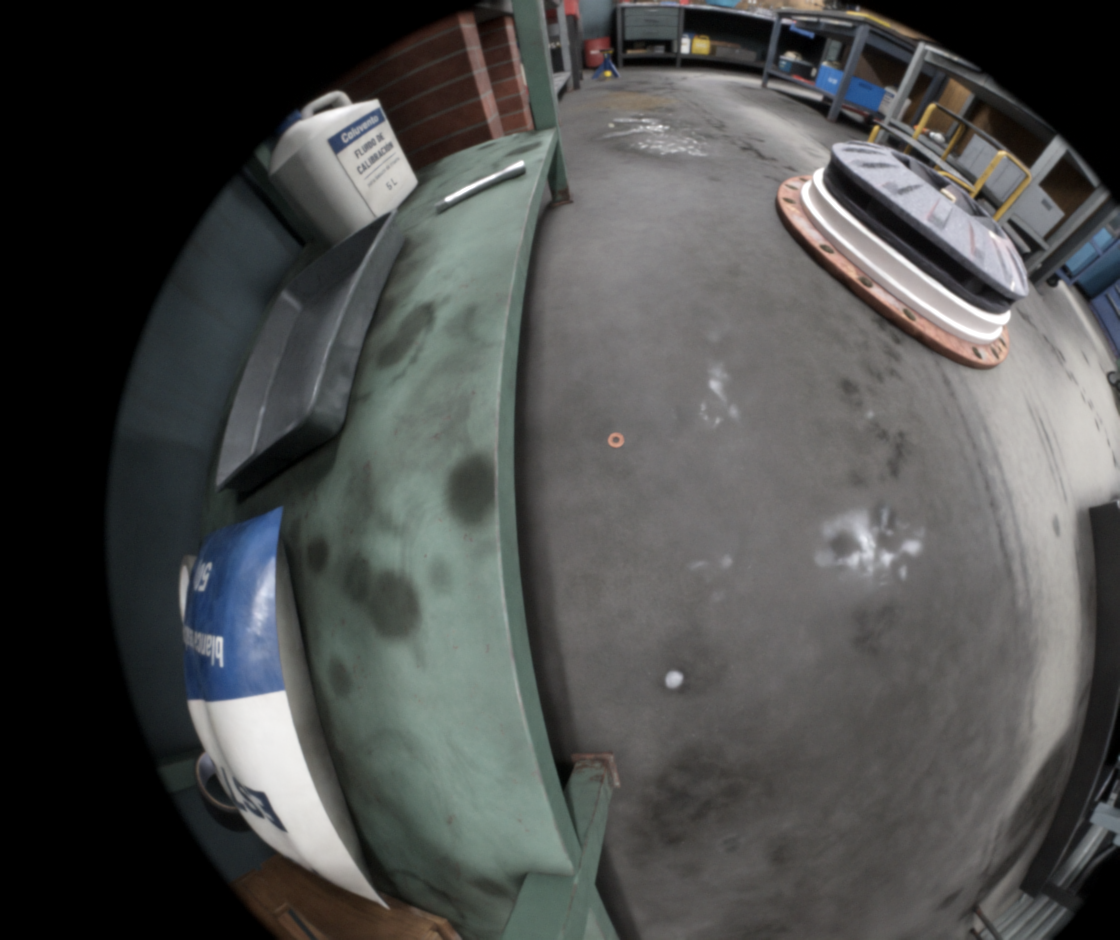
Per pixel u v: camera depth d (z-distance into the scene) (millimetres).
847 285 452
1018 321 512
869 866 316
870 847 324
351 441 186
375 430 188
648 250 452
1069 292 731
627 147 537
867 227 376
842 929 285
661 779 344
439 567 177
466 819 152
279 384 193
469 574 177
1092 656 374
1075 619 387
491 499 183
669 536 385
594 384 410
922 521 399
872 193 303
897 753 351
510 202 230
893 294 430
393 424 189
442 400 192
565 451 396
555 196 454
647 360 417
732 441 404
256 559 118
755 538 388
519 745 164
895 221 328
